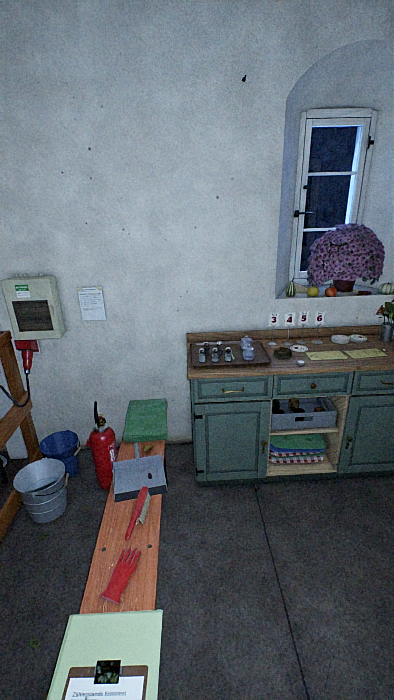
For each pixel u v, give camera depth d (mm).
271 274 2161
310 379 1901
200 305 2205
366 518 1982
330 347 2123
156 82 1732
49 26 1629
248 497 2151
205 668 1360
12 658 1408
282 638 1447
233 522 1985
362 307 2261
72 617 1116
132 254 2063
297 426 2108
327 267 2195
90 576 1241
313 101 2043
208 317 2240
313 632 1464
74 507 2118
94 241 2023
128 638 1057
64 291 2131
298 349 2104
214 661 1381
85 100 1748
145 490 1532
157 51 1685
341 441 2107
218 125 1818
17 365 2220
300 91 1887
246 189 1945
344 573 1693
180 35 1665
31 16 1610
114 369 2359
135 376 2388
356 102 2088
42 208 1936
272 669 1351
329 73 1868
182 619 1526
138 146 1840
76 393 2421
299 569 1719
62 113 1767
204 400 1921
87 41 1659
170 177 1907
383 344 2142
